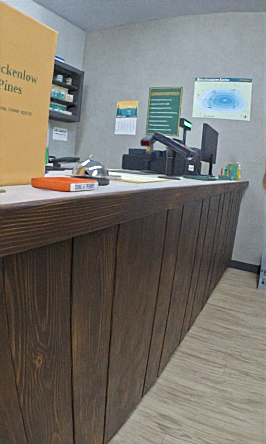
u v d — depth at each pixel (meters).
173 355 1.386
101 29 3.119
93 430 0.635
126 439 0.852
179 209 0.900
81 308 0.497
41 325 0.408
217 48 2.513
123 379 0.744
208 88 2.636
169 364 1.311
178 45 2.703
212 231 1.507
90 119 3.391
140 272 0.703
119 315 0.640
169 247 0.878
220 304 1.995
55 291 0.427
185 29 2.630
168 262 0.897
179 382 1.181
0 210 0.254
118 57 3.072
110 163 3.340
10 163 0.434
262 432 0.866
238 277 2.551
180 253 0.996
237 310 1.909
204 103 2.685
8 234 0.267
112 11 2.652
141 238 0.671
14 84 0.402
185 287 1.185
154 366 1.011
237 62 2.447
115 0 2.408
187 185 0.802
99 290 0.543
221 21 2.429
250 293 2.204
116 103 3.181
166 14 2.626
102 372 0.620
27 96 0.434
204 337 1.564
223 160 2.694
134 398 0.887
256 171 2.550
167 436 0.873
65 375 0.486
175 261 0.966
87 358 0.546
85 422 0.587
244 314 1.851
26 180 0.474
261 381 1.172
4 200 0.299
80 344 0.513
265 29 2.237
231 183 1.521
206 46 2.563
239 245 2.736
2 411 0.342
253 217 2.629
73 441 0.559
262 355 1.381
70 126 3.414
